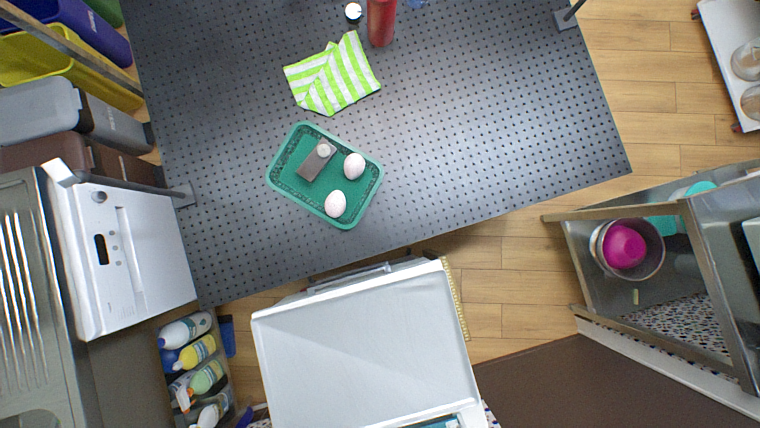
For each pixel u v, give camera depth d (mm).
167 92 899
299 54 909
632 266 1352
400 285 921
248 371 1663
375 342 909
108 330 897
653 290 1485
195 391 1286
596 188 1745
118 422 881
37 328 817
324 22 917
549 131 898
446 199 882
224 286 861
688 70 1798
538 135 897
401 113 899
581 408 1140
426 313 916
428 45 914
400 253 1712
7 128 1220
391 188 883
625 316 1513
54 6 1499
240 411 1498
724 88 1792
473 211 880
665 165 1757
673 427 957
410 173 887
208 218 874
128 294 985
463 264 1710
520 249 1718
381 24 811
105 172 1331
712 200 885
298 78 901
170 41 910
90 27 1494
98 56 1495
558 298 1701
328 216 845
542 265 1713
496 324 1689
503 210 881
